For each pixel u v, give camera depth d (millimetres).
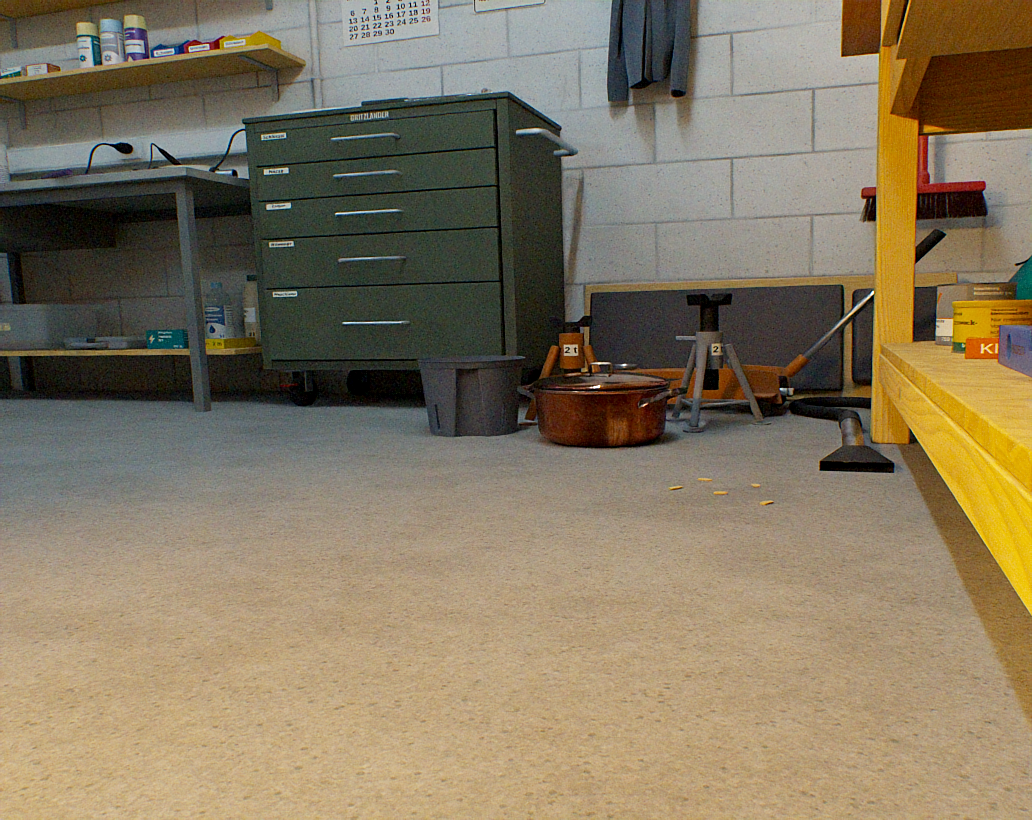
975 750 485
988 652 622
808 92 2310
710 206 2433
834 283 2295
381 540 975
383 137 2192
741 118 2372
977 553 871
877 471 1314
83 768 488
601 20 2444
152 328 3074
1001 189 2207
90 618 737
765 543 927
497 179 2183
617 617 713
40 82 2858
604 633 678
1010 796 438
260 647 664
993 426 478
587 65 2476
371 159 2212
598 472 1359
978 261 2249
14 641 686
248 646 667
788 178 2359
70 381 3224
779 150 2355
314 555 919
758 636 664
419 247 2209
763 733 512
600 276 2559
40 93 2995
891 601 735
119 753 504
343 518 1086
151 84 2917
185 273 2324
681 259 2480
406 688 586
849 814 427
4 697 583
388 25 2633
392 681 597
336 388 2886
